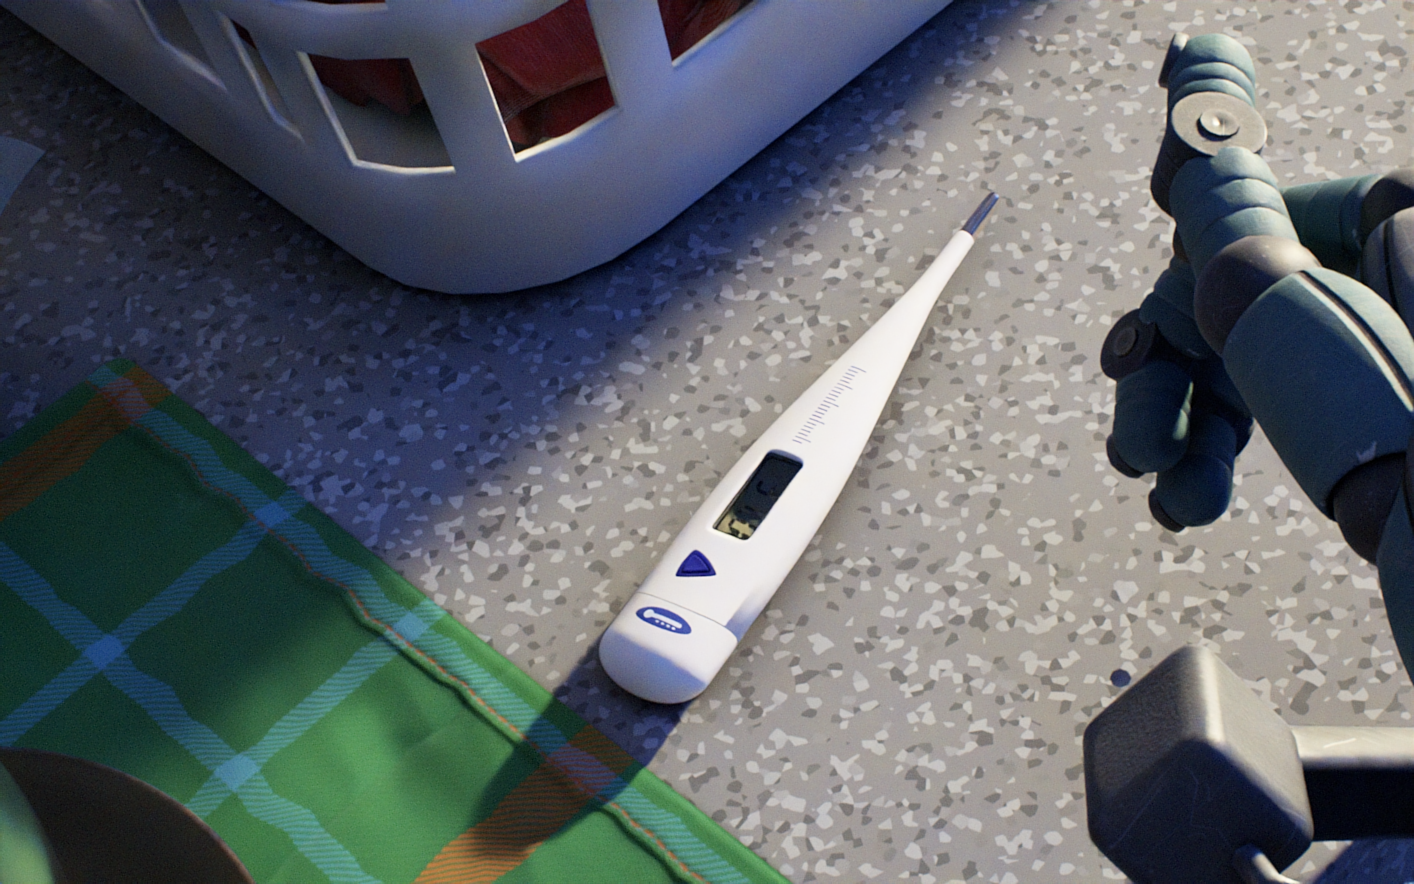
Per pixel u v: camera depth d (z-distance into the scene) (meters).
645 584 0.561
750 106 0.627
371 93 0.655
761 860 0.531
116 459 0.617
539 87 0.628
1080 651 0.549
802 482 0.570
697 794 0.543
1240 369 0.442
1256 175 0.459
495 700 0.562
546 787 0.548
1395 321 0.432
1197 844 0.328
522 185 0.597
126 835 0.547
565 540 0.585
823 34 0.631
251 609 0.586
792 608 0.566
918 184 0.631
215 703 0.573
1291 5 0.647
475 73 0.568
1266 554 0.556
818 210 0.631
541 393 0.611
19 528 0.609
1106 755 0.339
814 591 0.568
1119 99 0.638
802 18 0.622
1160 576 0.557
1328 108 0.626
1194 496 0.487
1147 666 0.545
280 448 0.613
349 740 0.562
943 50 0.656
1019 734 0.540
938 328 0.605
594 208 0.611
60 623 0.591
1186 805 0.327
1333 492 0.434
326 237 0.649
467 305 0.630
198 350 0.634
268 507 0.602
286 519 0.599
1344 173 0.614
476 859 0.541
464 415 0.610
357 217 0.617
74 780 0.555
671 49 0.639
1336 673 0.537
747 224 0.632
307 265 0.645
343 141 0.593
